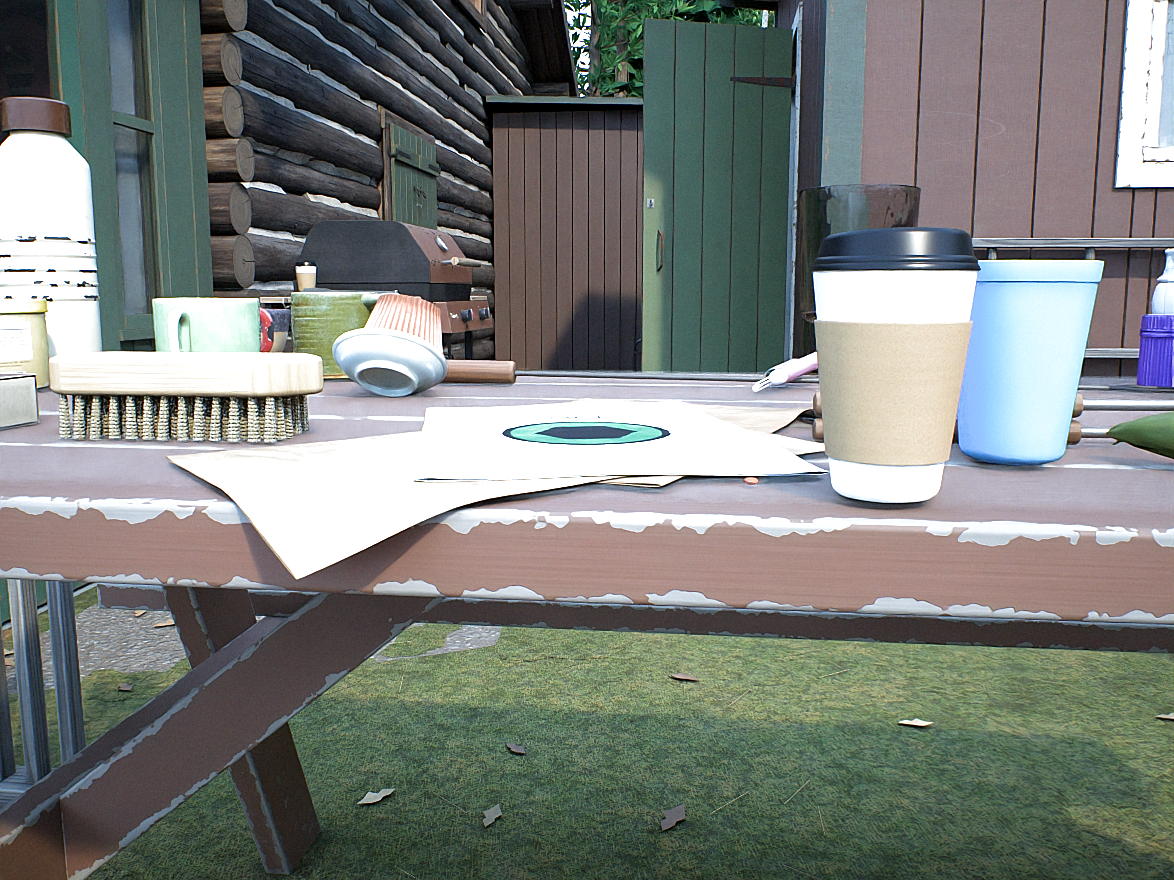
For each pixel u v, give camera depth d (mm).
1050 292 462
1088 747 1806
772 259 4491
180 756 816
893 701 2016
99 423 591
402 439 553
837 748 1807
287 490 420
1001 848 1477
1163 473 481
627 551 392
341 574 409
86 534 421
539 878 1404
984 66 3165
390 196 5588
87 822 837
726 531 386
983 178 3214
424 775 1706
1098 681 2115
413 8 6119
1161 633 1169
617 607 1249
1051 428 477
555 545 396
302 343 981
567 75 10106
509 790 1655
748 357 4528
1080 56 3124
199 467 474
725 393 875
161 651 2294
